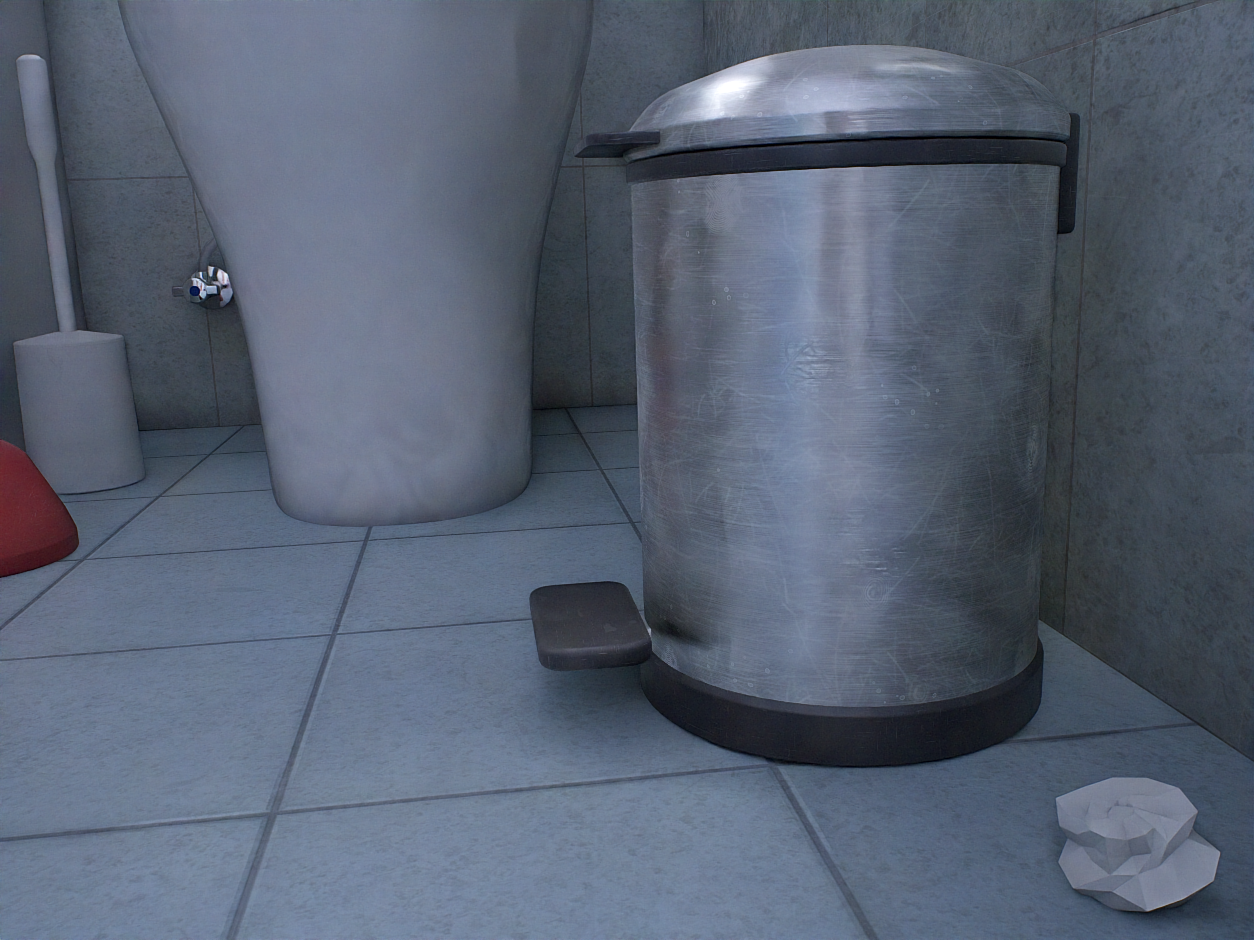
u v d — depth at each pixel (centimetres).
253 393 135.5
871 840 39.4
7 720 52.1
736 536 44.5
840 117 39.2
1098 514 54.2
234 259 82.6
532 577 71.3
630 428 124.9
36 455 100.1
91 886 38.2
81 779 46.0
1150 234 48.7
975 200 40.6
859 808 41.6
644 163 45.1
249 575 73.8
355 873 38.5
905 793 42.6
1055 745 46.1
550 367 139.8
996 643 45.3
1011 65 60.0
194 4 69.0
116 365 101.7
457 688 54.0
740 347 42.7
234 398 135.3
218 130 74.4
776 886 36.9
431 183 76.2
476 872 38.3
